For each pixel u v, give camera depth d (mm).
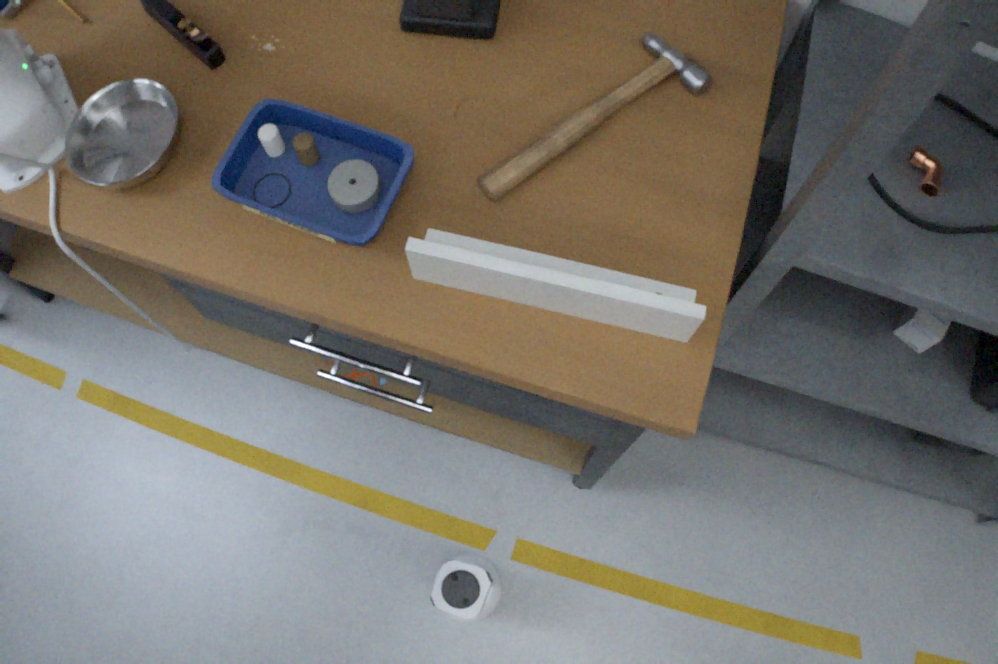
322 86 895
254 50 914
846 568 1580
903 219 823
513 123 879
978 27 442
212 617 1541
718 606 1558
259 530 1602
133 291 1560
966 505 1503
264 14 933
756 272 872
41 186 855
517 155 838
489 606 1540
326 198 843
